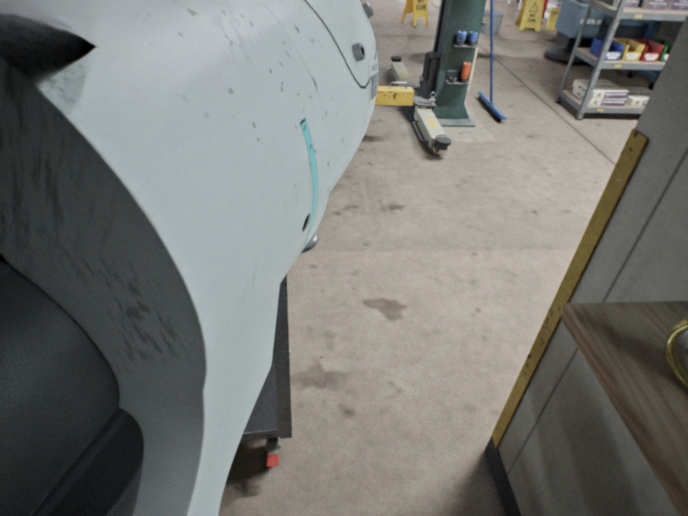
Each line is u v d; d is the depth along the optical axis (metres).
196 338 0.078
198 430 0.096
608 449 0.986
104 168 0.061
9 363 0.077
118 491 0.088
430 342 2.022
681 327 0.579
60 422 0.084
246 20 0.095
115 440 0.095
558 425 1.177
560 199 3.042
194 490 0.104
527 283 2.363
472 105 4.312
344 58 0.135
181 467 0.102
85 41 0.065
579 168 3.408
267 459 1.469
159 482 0.105
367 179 3.120
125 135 0.064
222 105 0.081
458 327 2.100
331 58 0.128
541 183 3.200
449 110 3.929
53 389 0.082
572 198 3.060
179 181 0.070
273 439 1.521
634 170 0.902
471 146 3.611
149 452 0.104
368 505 1.475
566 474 1.144
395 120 3.940
